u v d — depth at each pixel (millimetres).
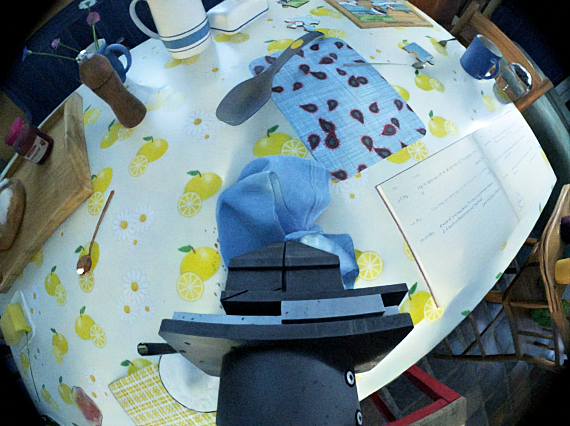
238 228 251
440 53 384
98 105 345
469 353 905
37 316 248
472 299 267
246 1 341
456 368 889
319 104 331
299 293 88
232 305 87
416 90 348
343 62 355
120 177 307
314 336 73
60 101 599
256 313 92
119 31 544
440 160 305
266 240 224
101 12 419
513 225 283
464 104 347
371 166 311
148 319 262
